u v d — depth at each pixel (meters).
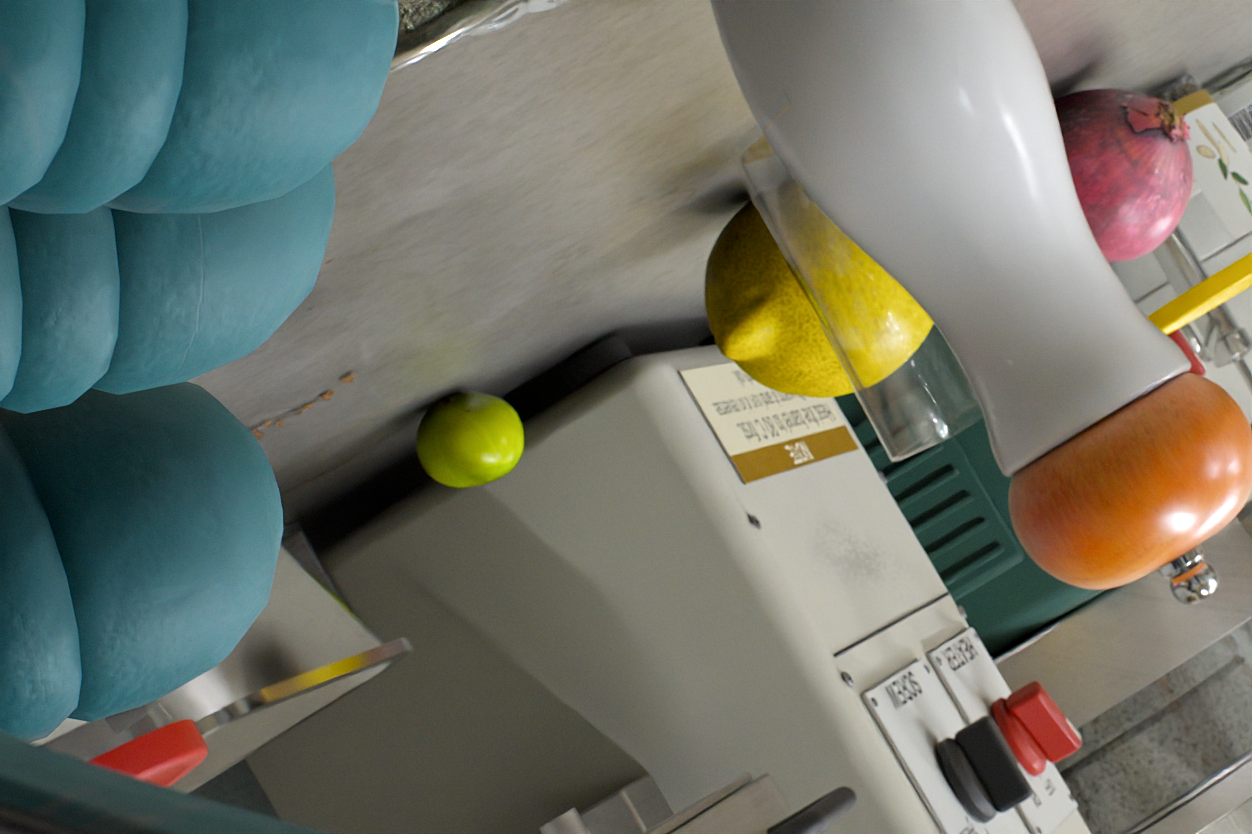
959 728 1.465
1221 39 1.608
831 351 1.217
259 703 0.972
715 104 1.033
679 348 1.557
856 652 1.396
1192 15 1.465
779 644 1.356
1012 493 0.840
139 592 0.141
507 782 1.378
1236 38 1.638
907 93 0.821
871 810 1.352
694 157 1.100
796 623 1.358
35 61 0.104
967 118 0.824
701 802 1.252
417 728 1.383
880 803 1.352
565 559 1.369
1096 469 0.819
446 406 1.284
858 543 1.491
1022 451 0.832
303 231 0.131
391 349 1.122
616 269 1.230
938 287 0.836
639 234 1.185
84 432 0.141
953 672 1.506
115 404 0.142
